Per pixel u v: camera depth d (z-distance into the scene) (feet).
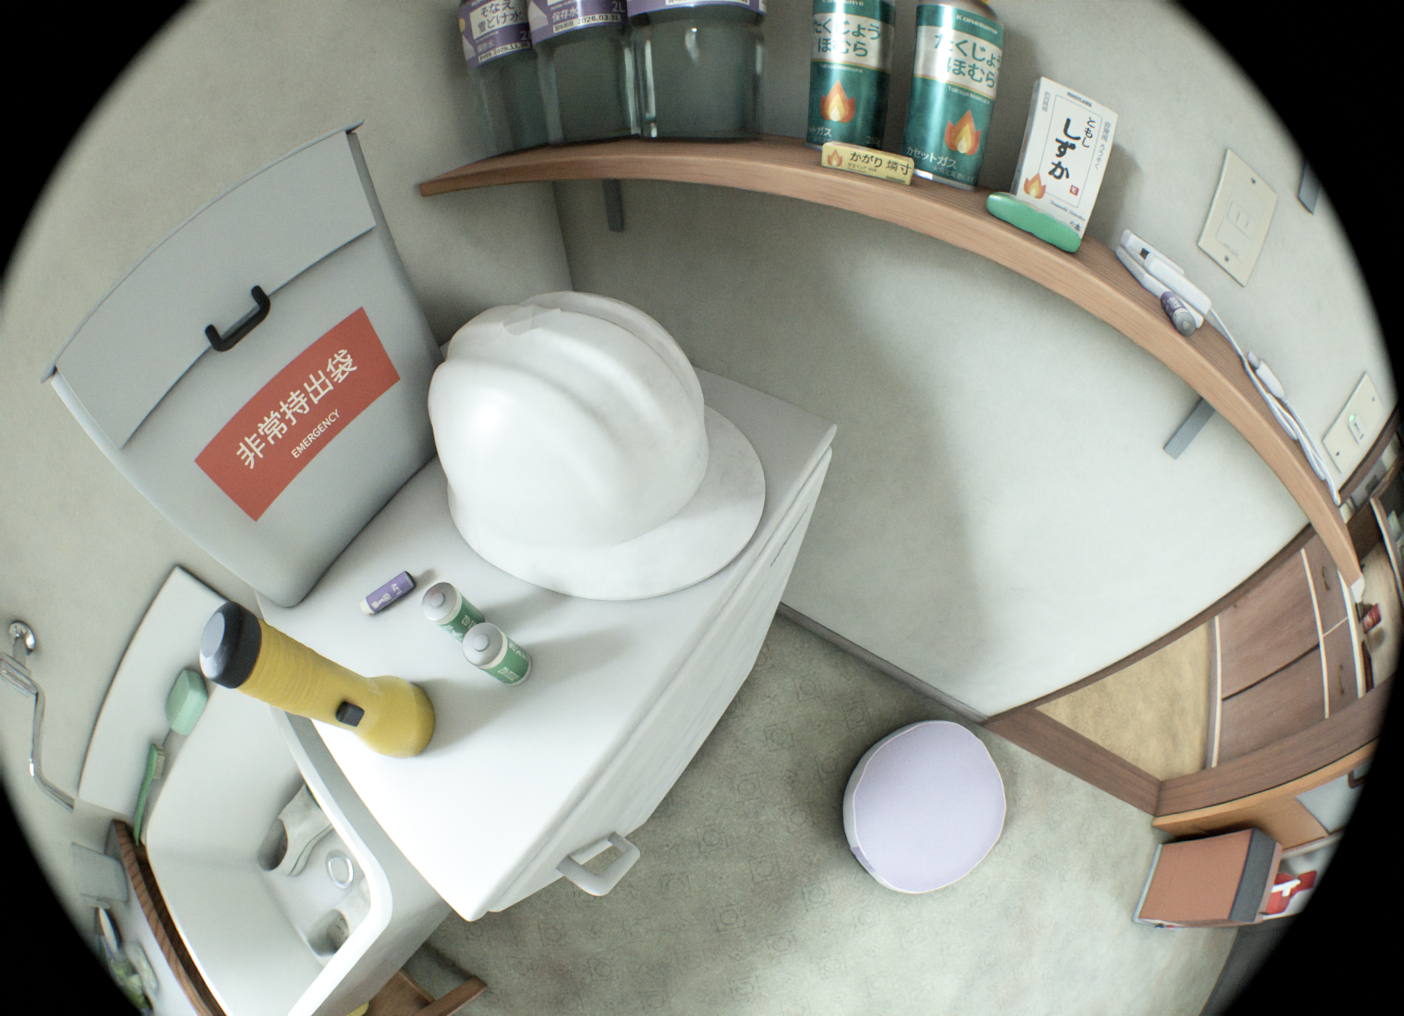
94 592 0.531
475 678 0.838
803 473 1.117
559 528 0.859
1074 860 2.121
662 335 0.858
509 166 0.903
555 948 2.254
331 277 0.663
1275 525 0.550
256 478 0.701
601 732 0.776
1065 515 1.436
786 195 0.657
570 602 0.935
